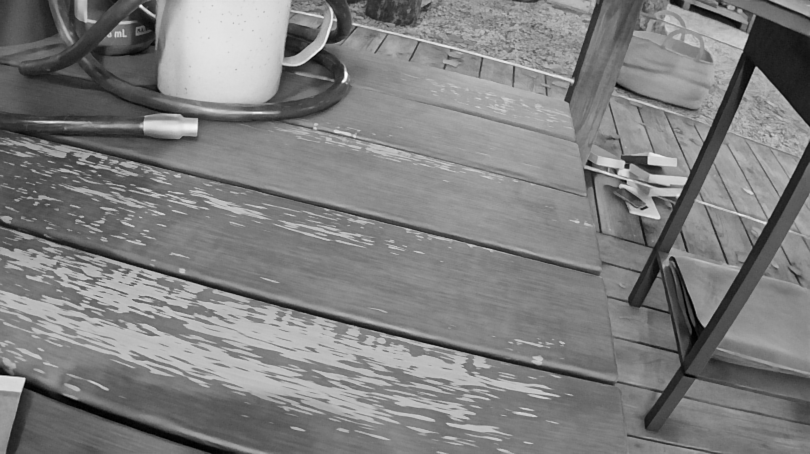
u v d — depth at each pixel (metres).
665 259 1.380
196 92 0.377
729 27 4.910
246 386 0.229
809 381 1.119
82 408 0.212
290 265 0.288
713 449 1.167
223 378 0.229
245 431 0.213
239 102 0.388
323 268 0.291
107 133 0.342
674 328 1.194
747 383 1.088
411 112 0.438
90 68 0.381
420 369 0.252
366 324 0.271
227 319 0.254
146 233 0.287
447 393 0.244
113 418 0.212
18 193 0.291
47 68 0.367
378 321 0.271
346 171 0.360
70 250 0.267
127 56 0.438
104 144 0.339
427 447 0.222
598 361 0.273
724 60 3.821
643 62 2.676
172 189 0.318
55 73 0.405
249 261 0.285
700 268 1.315
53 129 0.333
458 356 0.261
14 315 0.230
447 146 0.407
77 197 0.298
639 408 1.234
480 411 0.239
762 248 0.922
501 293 0.299
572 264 0.331
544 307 0.297
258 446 0.209
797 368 1.101
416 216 0.336
